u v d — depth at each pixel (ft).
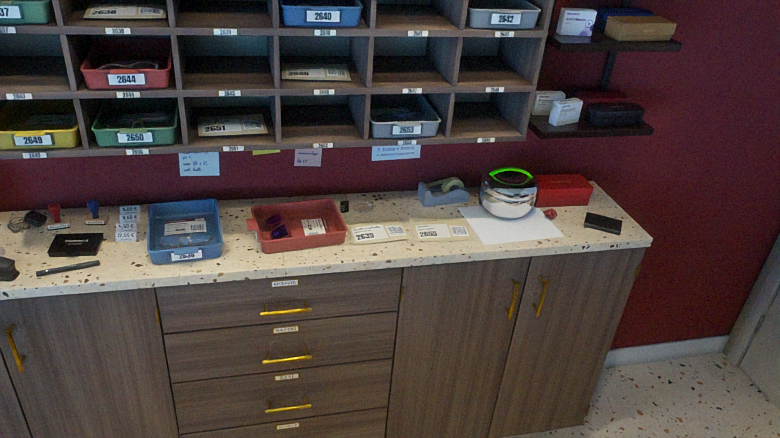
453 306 5.732
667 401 8.108
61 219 5.247
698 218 7.425
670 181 7.000
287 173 5.838
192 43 4.962
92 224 5.307
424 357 6.016
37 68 4.527
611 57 5.915
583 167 6.607
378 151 5.928
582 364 6.644
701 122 6.643
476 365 6.256
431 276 5.470
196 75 4.643
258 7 4.736
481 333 6.017
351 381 5.964
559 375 6.656
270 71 4.835
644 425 7.740
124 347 5.120
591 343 6.486
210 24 4.255
